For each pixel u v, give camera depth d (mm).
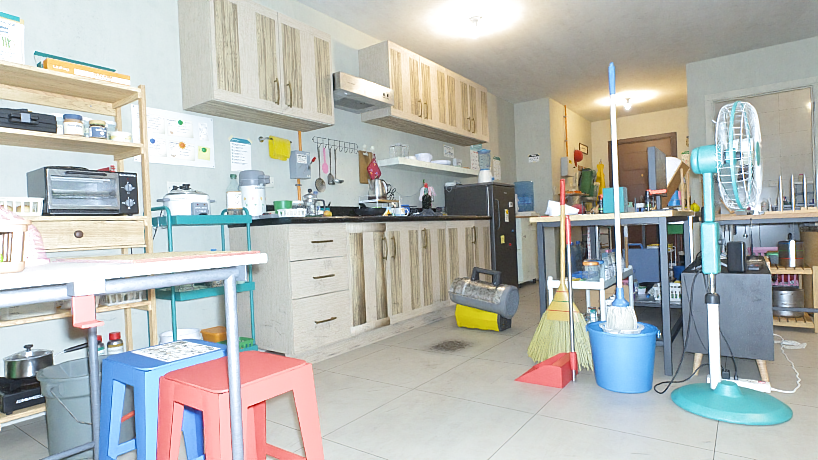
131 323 2366
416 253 3495
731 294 2107
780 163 6068
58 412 1623
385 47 3714
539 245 2604
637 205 3867
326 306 2733
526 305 4353
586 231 7511
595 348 2124
